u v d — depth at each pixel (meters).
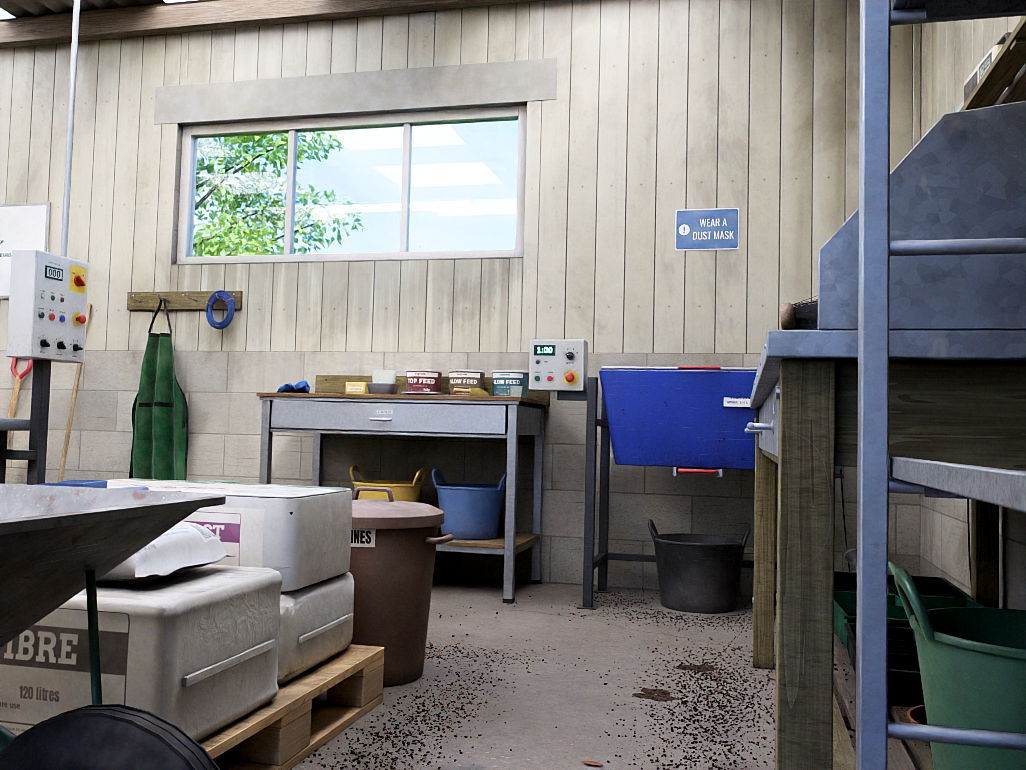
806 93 4.344
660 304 4.449
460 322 4.685
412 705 2.439
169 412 4.979
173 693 1.592
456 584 4.378
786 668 1.112
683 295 4.425
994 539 2.788
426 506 2.744
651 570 4.385
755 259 4.355
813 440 1.120
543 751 2.113
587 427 3.902
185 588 1.703
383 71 4.865
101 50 5.297
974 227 1.074
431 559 2.716
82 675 1.600
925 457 1.108
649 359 4.446
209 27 5.065
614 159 4.545
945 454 1.103
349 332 4.828
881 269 0.966
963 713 1.196
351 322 4.828
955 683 1.204
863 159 0.977
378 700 2.437
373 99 4.870
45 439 3.885
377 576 2.580
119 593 1.636
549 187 4.615
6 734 1.275
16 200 5.376
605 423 4.212
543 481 4.535
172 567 1.742
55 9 5.229
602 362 4.500
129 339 5.141
